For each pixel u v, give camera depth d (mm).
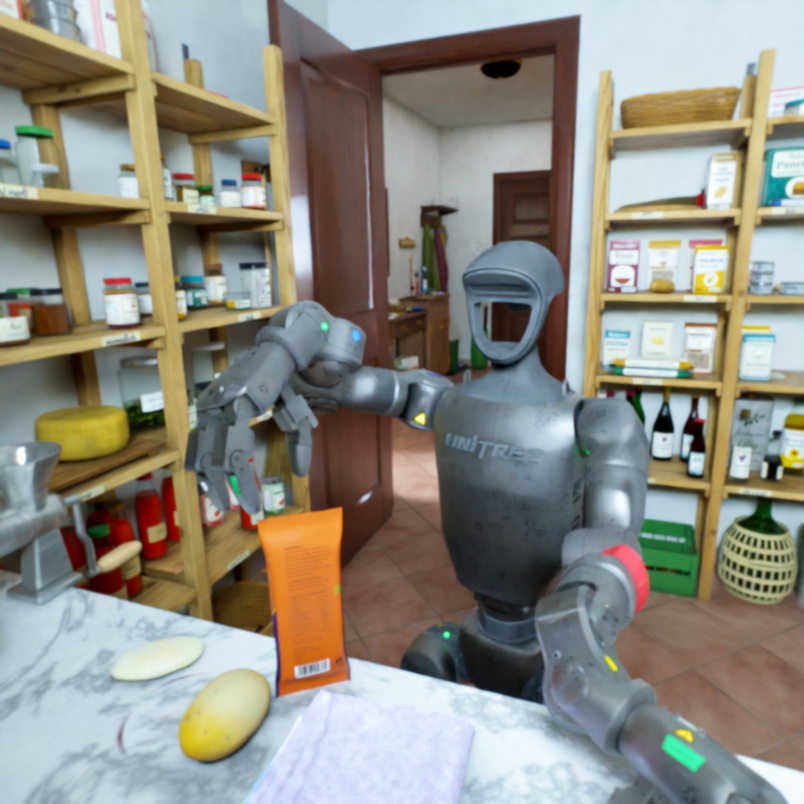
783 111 1891
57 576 776
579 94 2244
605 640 431
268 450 2253
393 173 5335
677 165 2182
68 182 1388
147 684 600
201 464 523
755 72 2032
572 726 405
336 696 511
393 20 2427
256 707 512
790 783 477
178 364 1378
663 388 2298
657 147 2153
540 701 834
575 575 491
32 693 592
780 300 1887
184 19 1750
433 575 2435
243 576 2162
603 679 401
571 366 2502
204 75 1845
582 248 2373
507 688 826
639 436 661
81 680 608
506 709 558
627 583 501
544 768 493
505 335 6748
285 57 1832
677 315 2304
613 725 381
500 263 686
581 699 400
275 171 1724
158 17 1659
